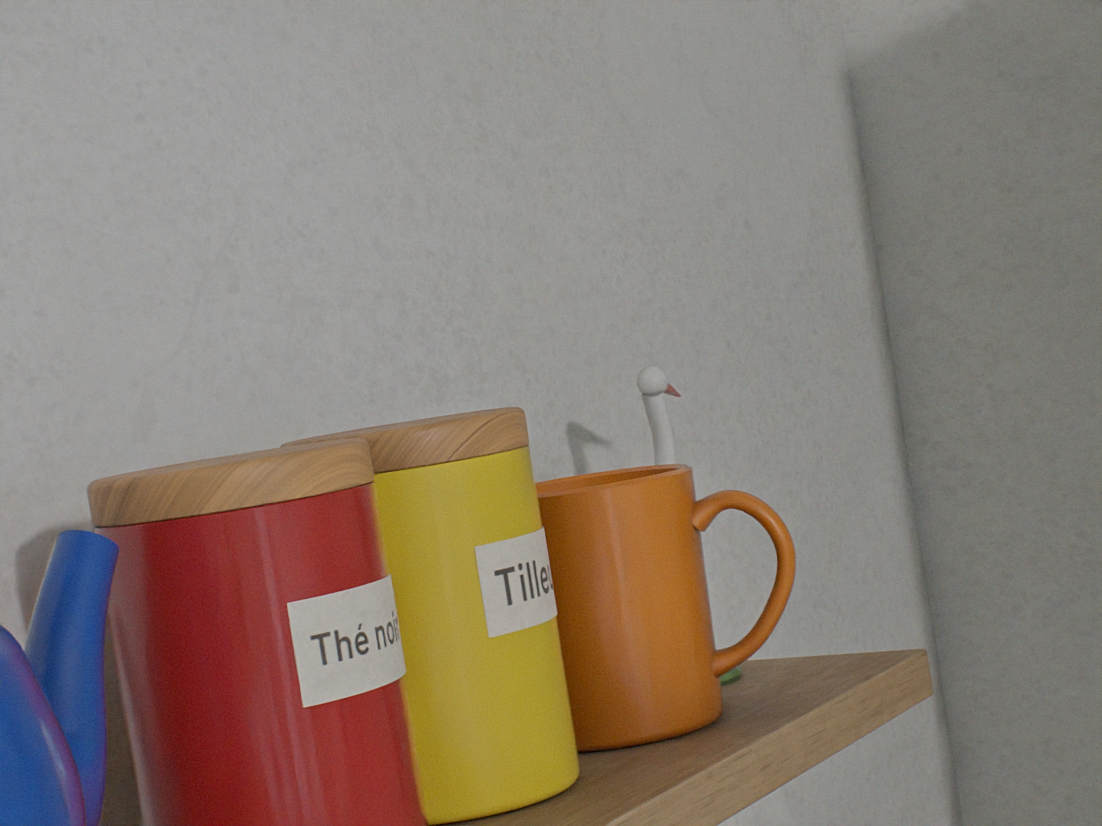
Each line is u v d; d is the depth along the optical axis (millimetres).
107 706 723
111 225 753
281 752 619
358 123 886
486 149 967
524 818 703
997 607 1327
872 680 862
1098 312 1277
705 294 1135
